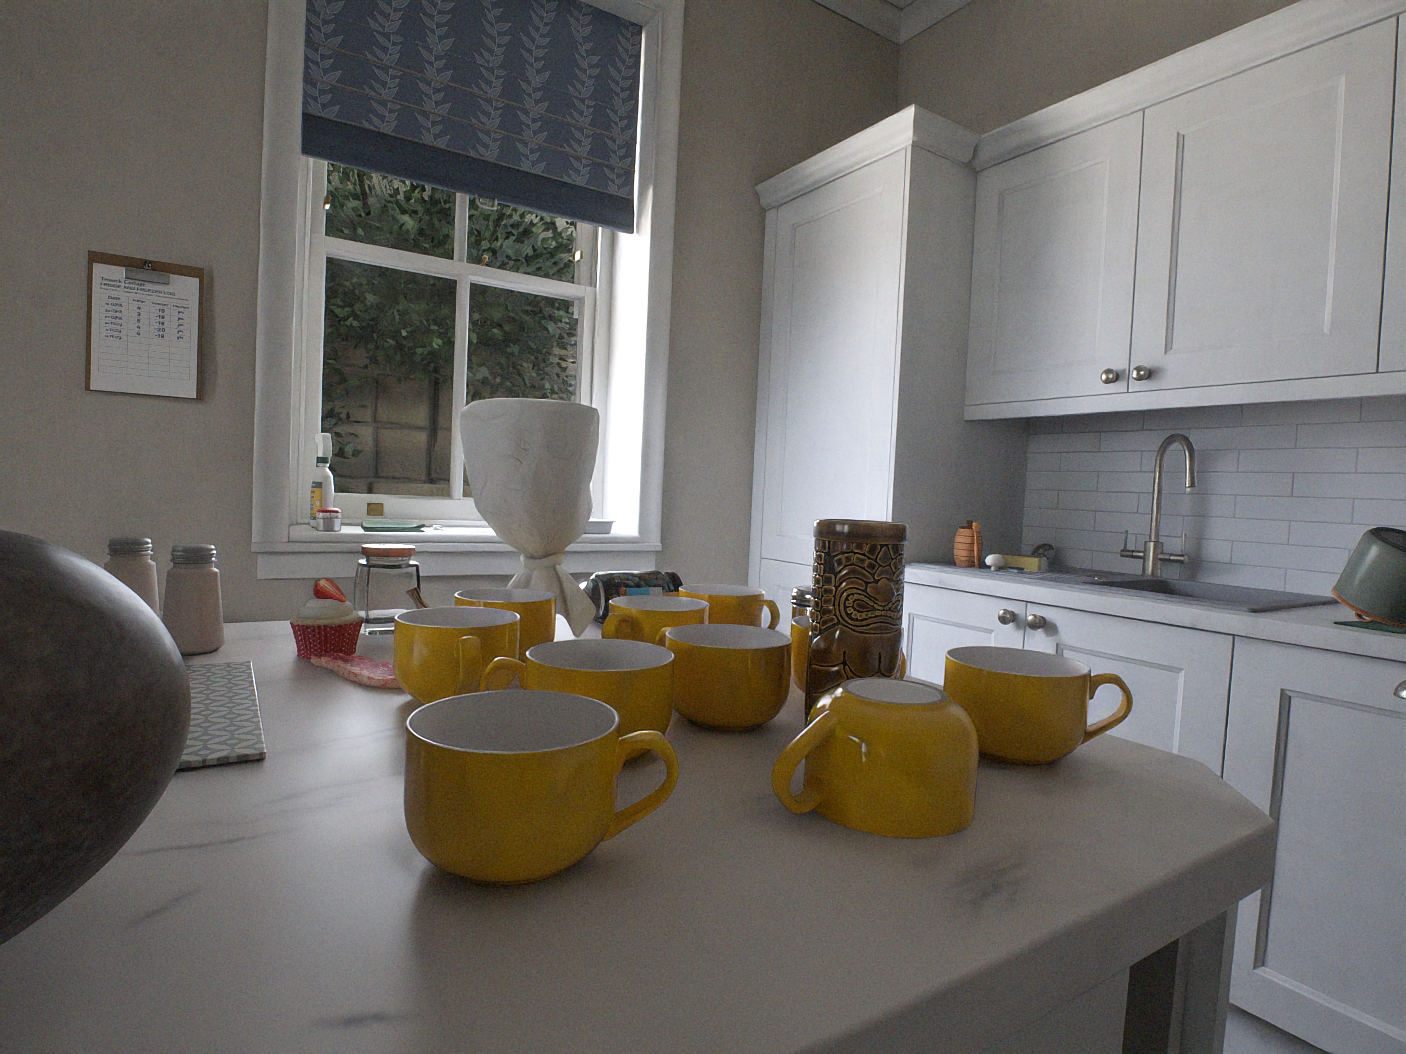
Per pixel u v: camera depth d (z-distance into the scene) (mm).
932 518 2306
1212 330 1763
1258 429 1963
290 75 1904
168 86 1778
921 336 2231
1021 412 2185
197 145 1818
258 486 1918
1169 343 1841
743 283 2708
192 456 1857
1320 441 1848
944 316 2279
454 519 2495
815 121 2838
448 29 2204
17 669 235
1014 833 432
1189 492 2106
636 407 2546
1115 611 1632
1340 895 1307
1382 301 1494
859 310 2344
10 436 1666
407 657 610
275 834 388
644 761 522
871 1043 271
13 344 1658
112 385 1751
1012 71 2605
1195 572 2090
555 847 339
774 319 2688
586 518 965
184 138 1803
